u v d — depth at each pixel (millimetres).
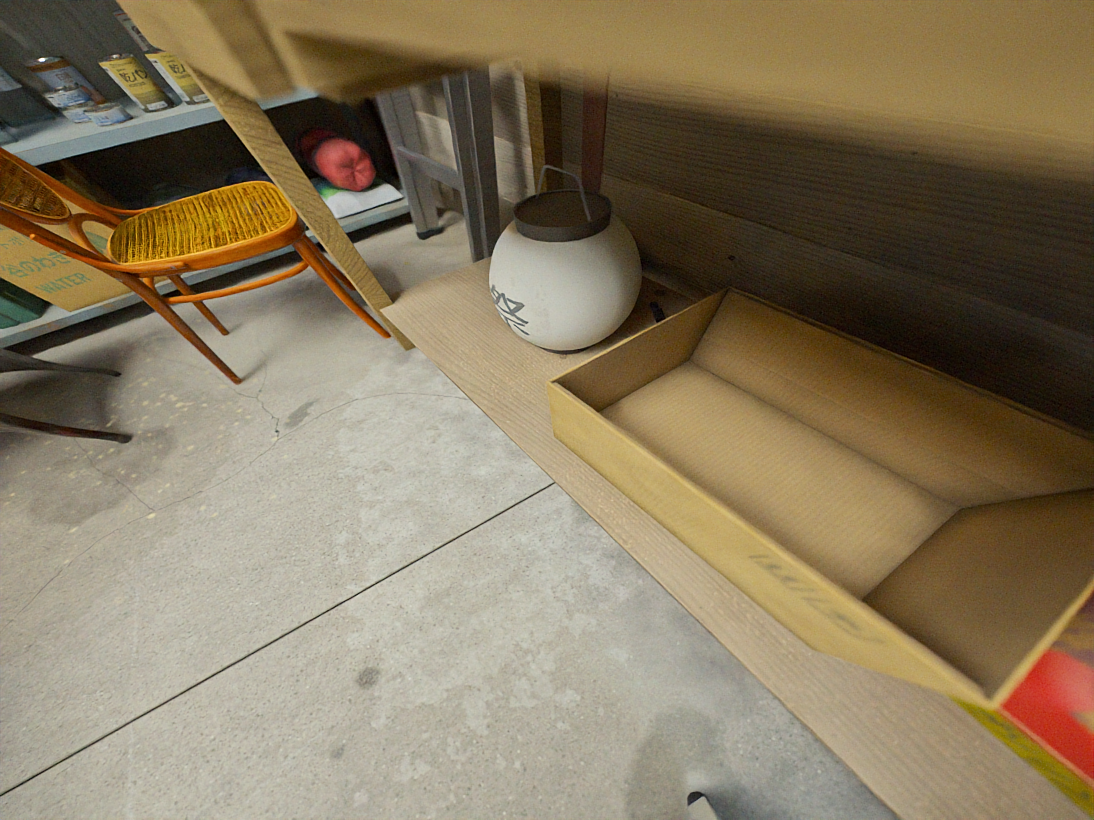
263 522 723
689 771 464
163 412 929
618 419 590
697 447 547
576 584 605
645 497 448
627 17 57
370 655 572
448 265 1214
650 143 634
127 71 832
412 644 575
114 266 628
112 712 558
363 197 1273
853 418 485
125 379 1019
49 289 1016
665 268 802
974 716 334
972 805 321
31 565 714
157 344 1101
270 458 814
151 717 550
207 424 891
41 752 537
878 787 333
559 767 477
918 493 478
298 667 571
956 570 358
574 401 393
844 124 435
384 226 1420
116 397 979
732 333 527
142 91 865
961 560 367
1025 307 425
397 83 205
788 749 468
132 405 955
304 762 503
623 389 579
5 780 522
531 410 622
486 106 764
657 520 482
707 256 700
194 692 564
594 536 648
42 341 1167
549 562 629
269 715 538
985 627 278
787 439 542
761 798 445
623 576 606
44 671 601
